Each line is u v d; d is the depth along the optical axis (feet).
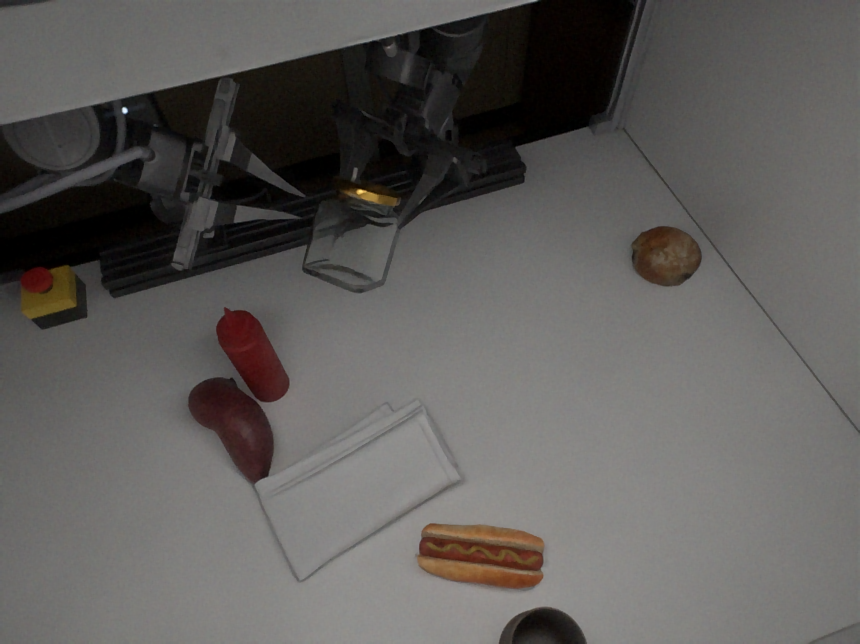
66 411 2.856
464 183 1.986
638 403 2.789
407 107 1.906
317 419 2.794
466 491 2.600
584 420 2.753
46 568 2.494
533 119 7.724
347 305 3.120
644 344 2.949
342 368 2.929
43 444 2.774
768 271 2.918
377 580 2.426
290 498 2.458
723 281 3.127
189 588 2.434
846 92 2.266
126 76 0.260
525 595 2.382
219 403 2.562
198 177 1.694
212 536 2.536
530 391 2.836
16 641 2.360
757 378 2.837
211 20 0.253
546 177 3.548
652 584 2.390
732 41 2.712
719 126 2.943
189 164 1.678
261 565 2.470
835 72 2.285
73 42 0.243
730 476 2.603
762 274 2.963
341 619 2.358
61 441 2.778
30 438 2.791
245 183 7.456
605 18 5.583
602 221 3.361
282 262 3.279
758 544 2.458
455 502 2.577
